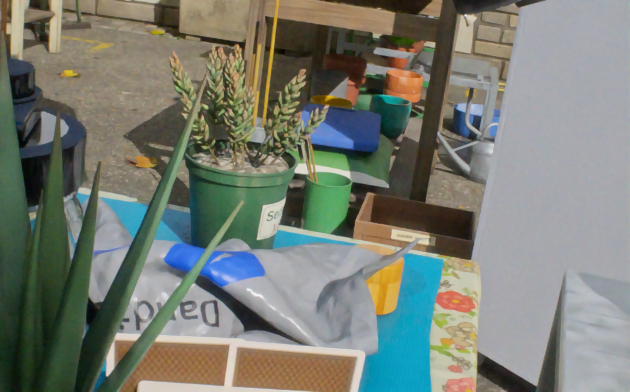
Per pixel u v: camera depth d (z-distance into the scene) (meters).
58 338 0.289
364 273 0.592
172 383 0.417
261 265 0.577
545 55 1.852
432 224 2.460
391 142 3.167
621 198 1.745
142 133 3.654
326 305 0.589
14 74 0.380
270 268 0.585
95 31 5.686
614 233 1.765
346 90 3.271
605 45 1.738
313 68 3.585
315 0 2.382
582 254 1.830
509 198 1.966
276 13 2.304
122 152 3.382
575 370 0.629
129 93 4.260
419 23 2.337
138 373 0.414
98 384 0.524
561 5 1.808
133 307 0.546
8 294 0.329
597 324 0.706
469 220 2.436
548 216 1.888
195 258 0.551
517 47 1.906
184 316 0.554
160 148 3.491
